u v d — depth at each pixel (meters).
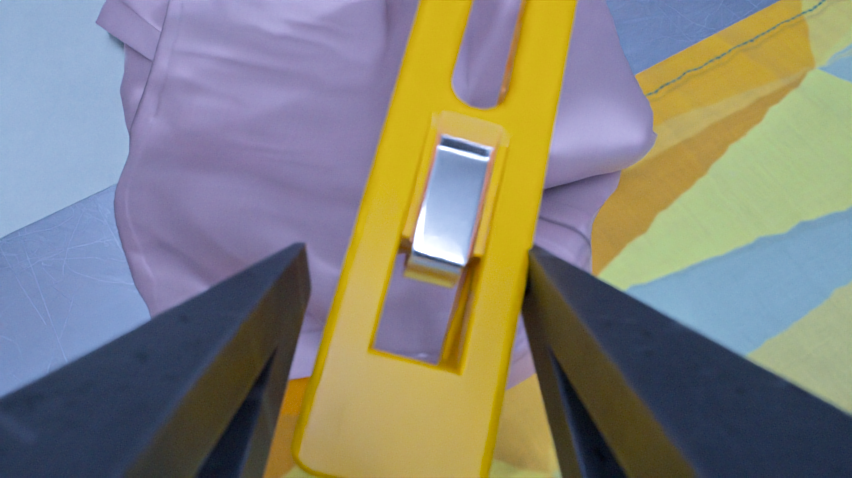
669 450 0.055
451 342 0.113
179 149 0.234
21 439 0.054
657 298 0.217
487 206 0.101
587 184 0.224
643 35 0.265
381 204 0.098
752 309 0.215
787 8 0.268
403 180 0.100
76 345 0.215
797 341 0.210
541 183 0.103
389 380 0.091
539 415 0.202
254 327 0.080
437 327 0.184
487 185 0.104
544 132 0.105
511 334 0.095
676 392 0.061
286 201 0.207
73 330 0.217
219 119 0.243
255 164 0.225
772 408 0.058
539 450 0.198
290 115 0.241
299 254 0.099
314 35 0.256
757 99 0.250
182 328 0.074
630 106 0.206
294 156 0.229
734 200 0.232
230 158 0.228
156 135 0.238
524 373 0.203
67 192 0.239
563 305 0.082
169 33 0.253
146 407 0.059
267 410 0.089
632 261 0.223
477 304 0.095
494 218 0.100
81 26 0.272
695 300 0.216
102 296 0.222
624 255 0.224
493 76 0.231
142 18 0.253
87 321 0.218
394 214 0.098
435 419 0.090
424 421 0.090
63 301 0.221
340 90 0.245
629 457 0.064
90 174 0.242
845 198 0.231
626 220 0.229
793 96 0.250
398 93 0.104
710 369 0.065
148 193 0.219
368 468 0.087
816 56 0.258
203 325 0.075
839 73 0.254
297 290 0.100
